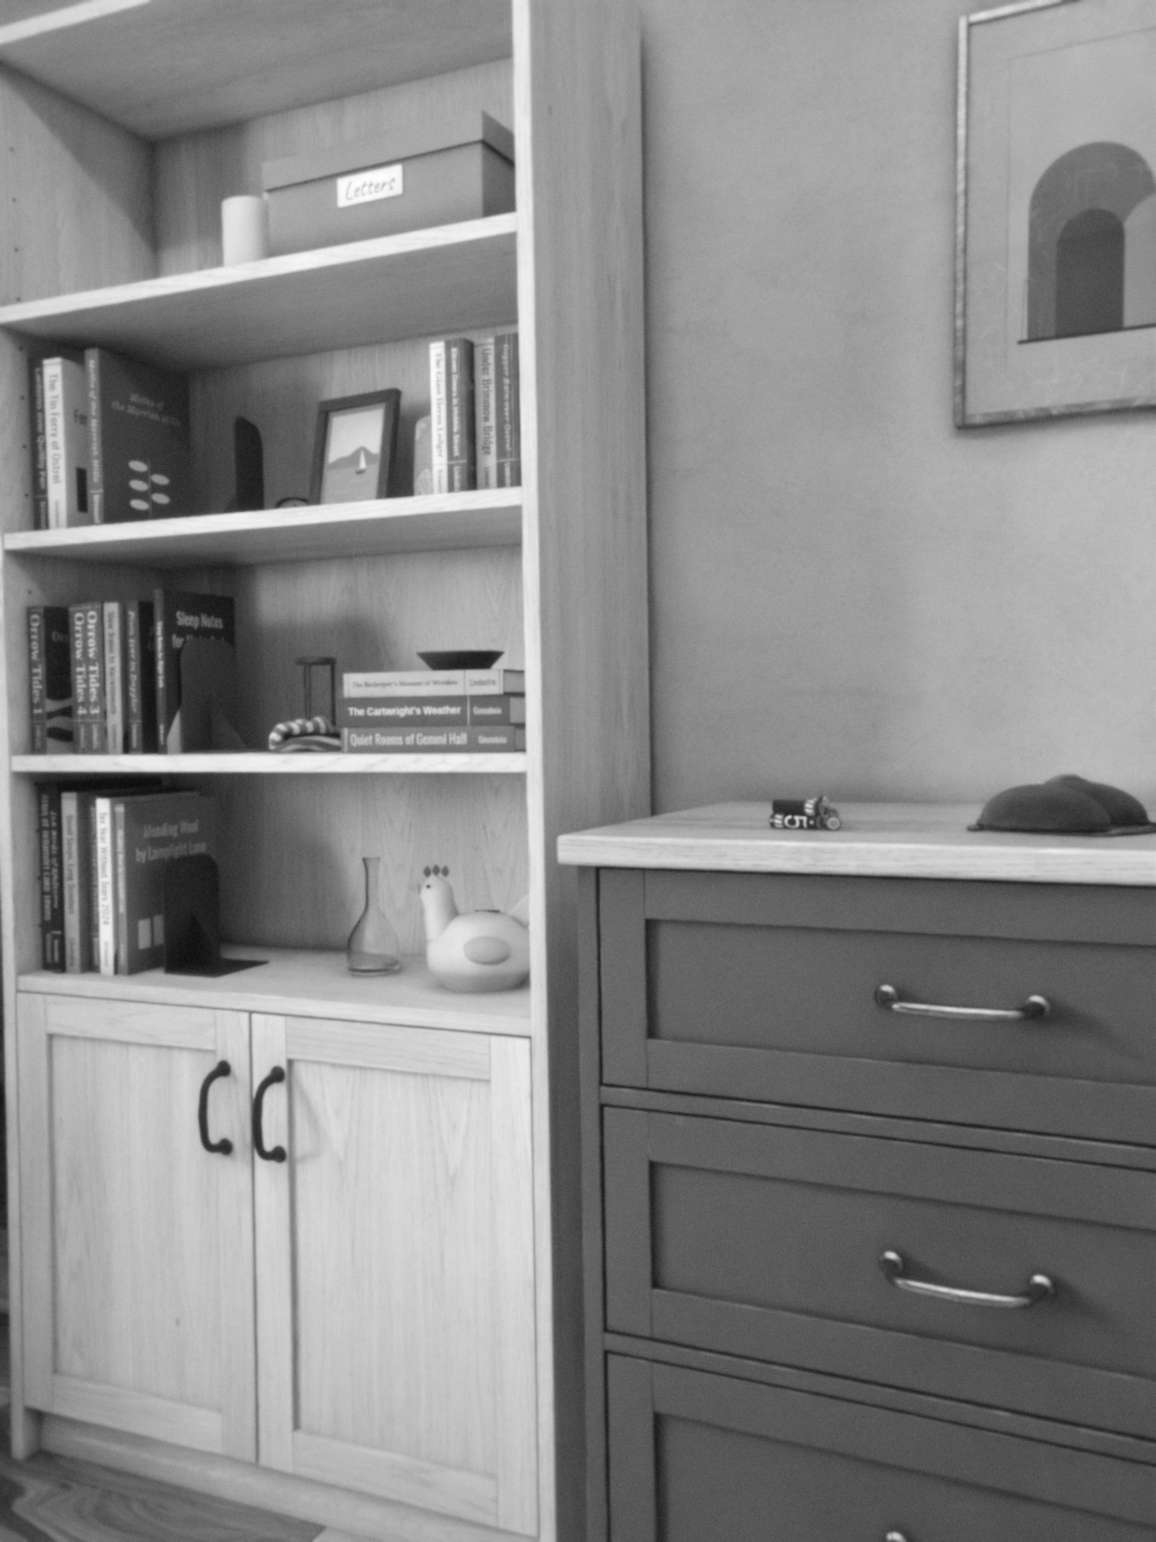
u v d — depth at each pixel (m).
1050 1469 1.115
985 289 1.579
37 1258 1.806
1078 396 1.542
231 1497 1.721
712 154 1.728
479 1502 1.537
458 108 1.829
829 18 1.661
